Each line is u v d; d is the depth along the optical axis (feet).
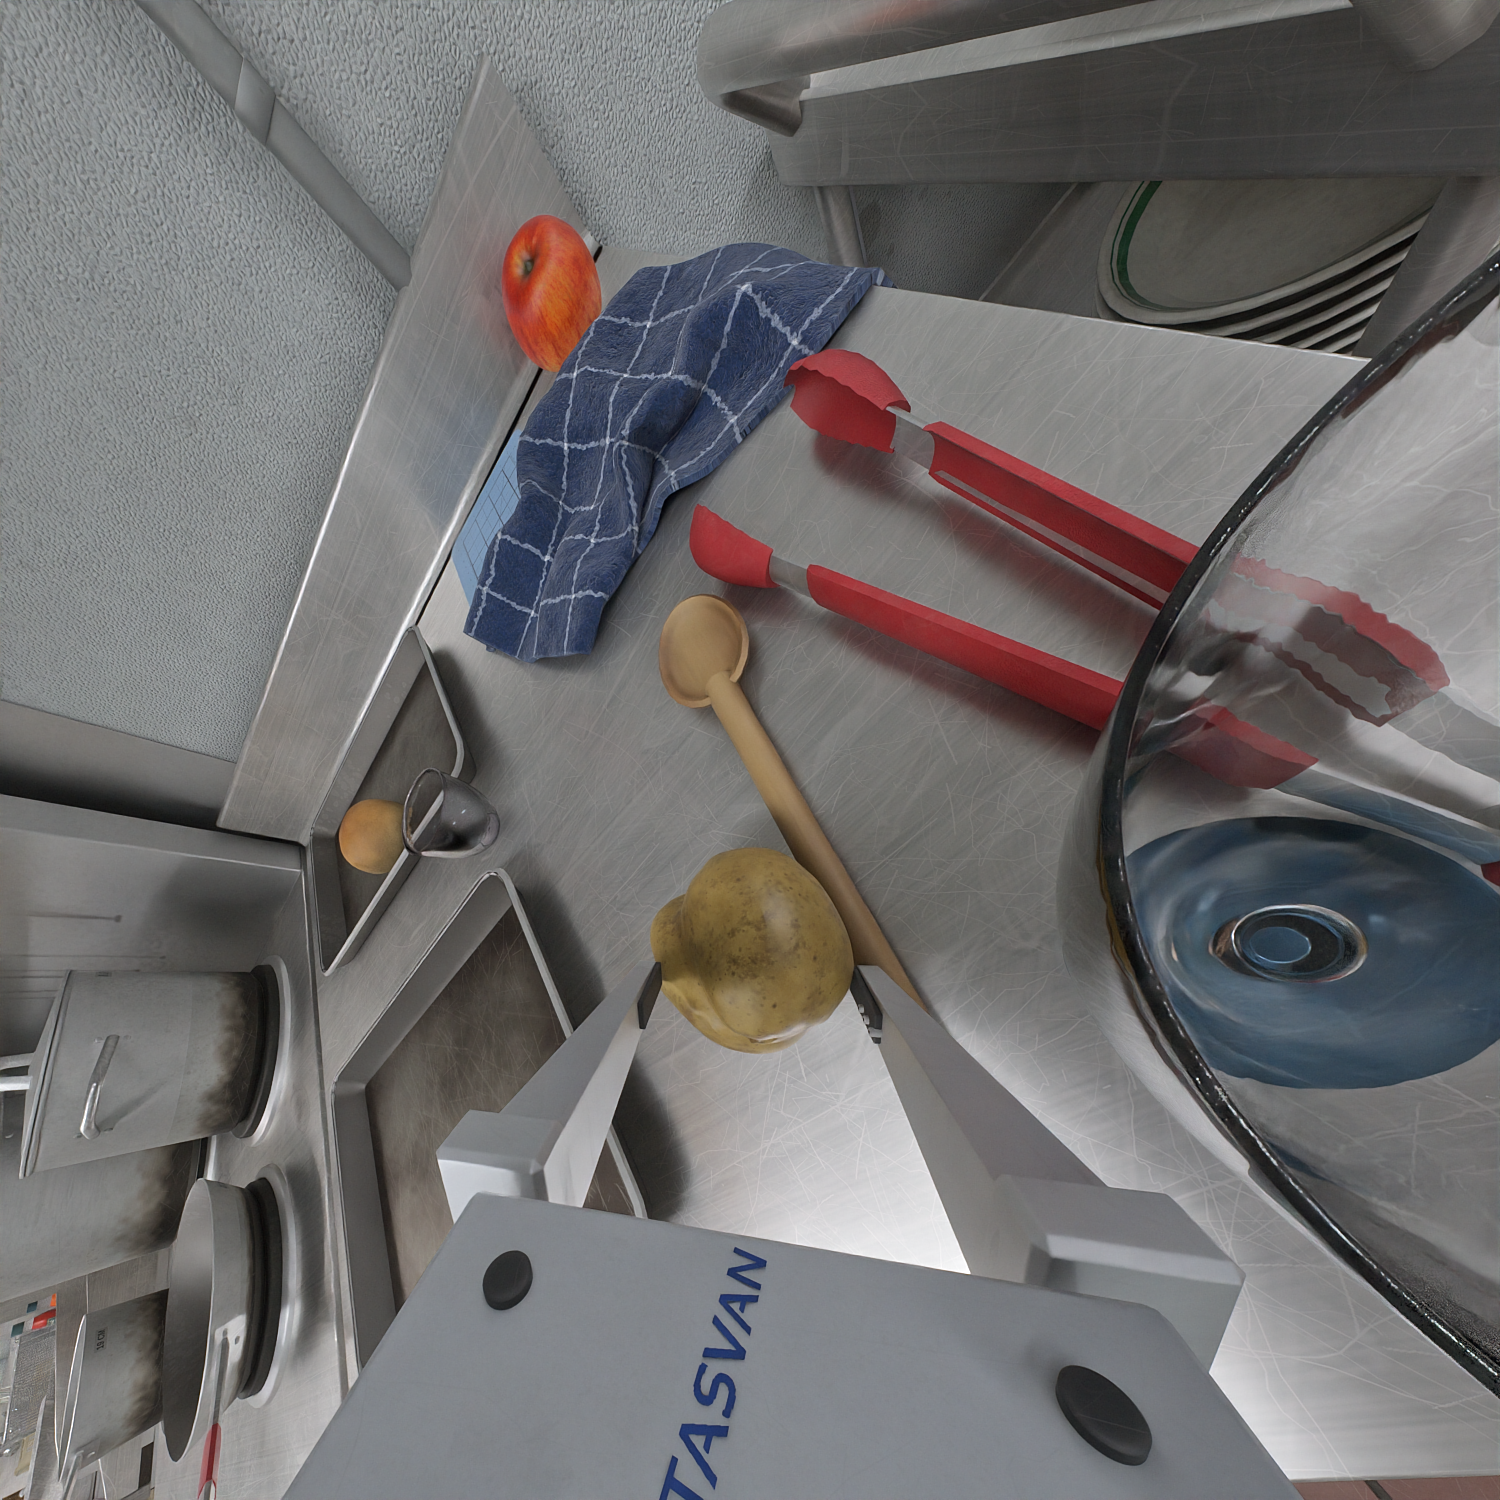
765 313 0.736
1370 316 1.064
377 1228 1.256
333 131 1.056
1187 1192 0.385
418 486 1.484
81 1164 2.327
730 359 0.801
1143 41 0.670
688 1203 0.680
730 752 0.740
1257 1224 0.361
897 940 0.549
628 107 1.190
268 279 1.165
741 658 0.701
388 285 1.246
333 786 1.891
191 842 2.028
